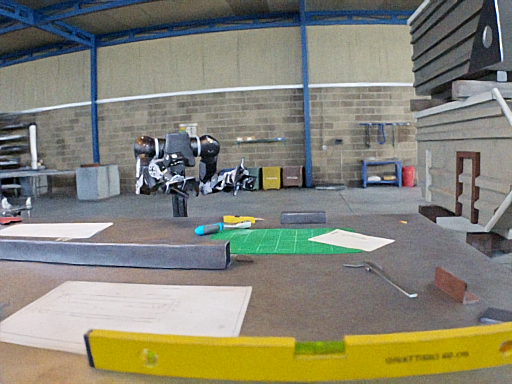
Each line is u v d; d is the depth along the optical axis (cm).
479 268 78.2
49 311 63.6
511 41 227.9
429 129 364.8
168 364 44.7
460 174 282.2
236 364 43.9
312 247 104.7
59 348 50.5
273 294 72.5
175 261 89.5
